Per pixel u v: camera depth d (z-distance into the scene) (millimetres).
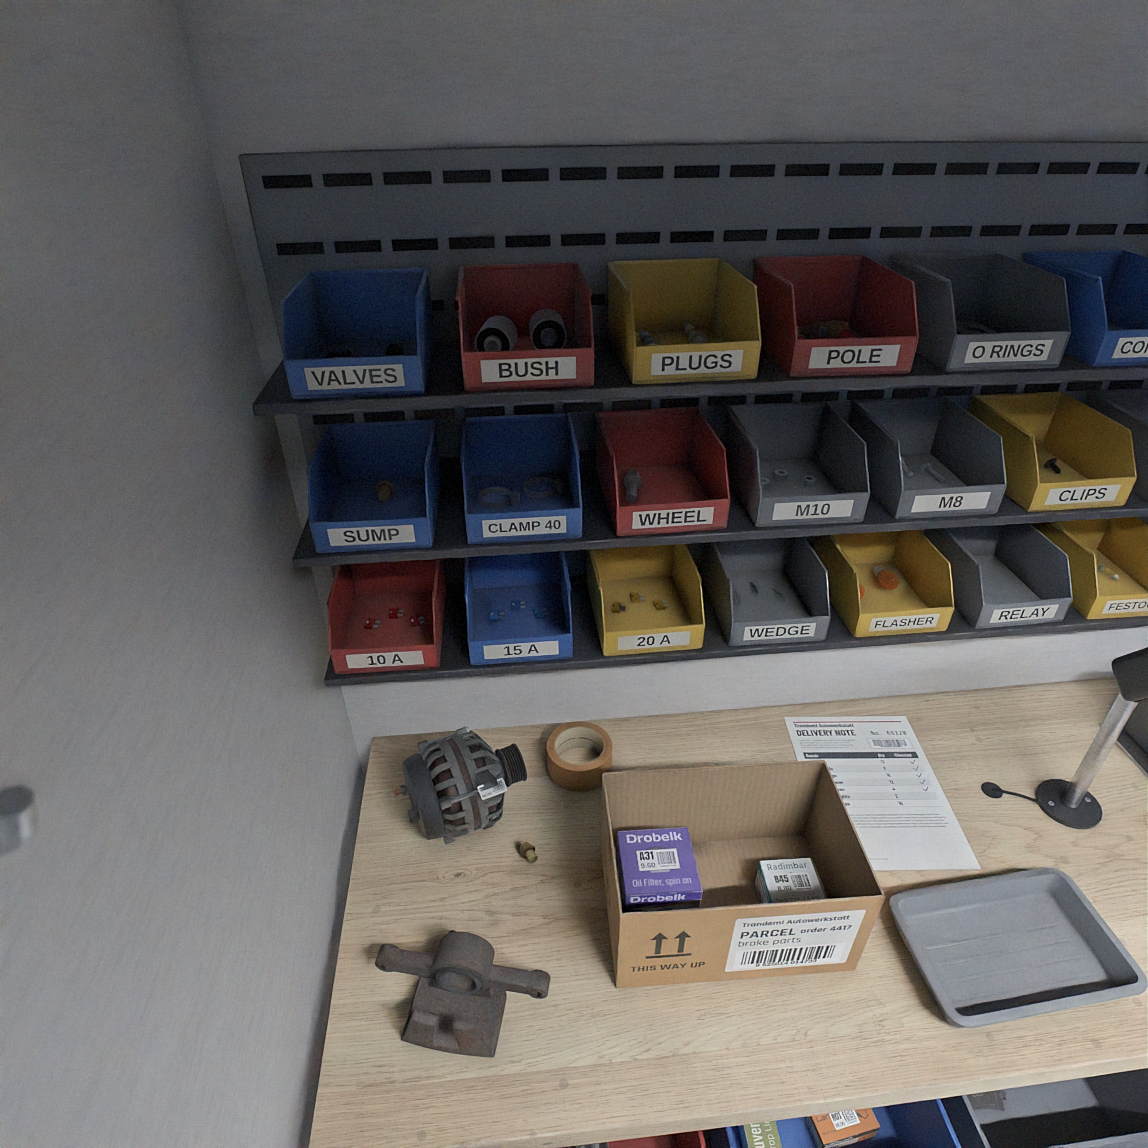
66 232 492
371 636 990
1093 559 994
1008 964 920
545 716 1266
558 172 791
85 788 476
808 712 1289
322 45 719
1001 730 1249
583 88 762
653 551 1073
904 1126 1373
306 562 829
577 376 747
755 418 970
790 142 807
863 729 1254
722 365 755
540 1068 834
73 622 475
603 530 870
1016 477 912
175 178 670
